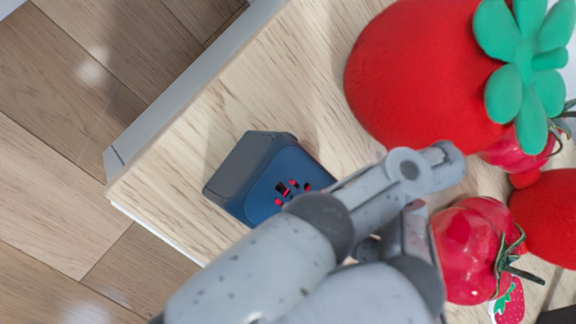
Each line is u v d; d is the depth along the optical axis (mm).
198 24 669
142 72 628
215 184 189
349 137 254
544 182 337
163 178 190
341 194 97
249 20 425
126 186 181
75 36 571
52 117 569
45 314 594
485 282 261
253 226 166
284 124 225
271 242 78
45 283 589
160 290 689
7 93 536
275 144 168
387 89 179
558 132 287
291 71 223
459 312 353
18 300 573
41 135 564
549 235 321
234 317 65
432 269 84
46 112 564
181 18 652
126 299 658
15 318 573
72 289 611
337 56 240
